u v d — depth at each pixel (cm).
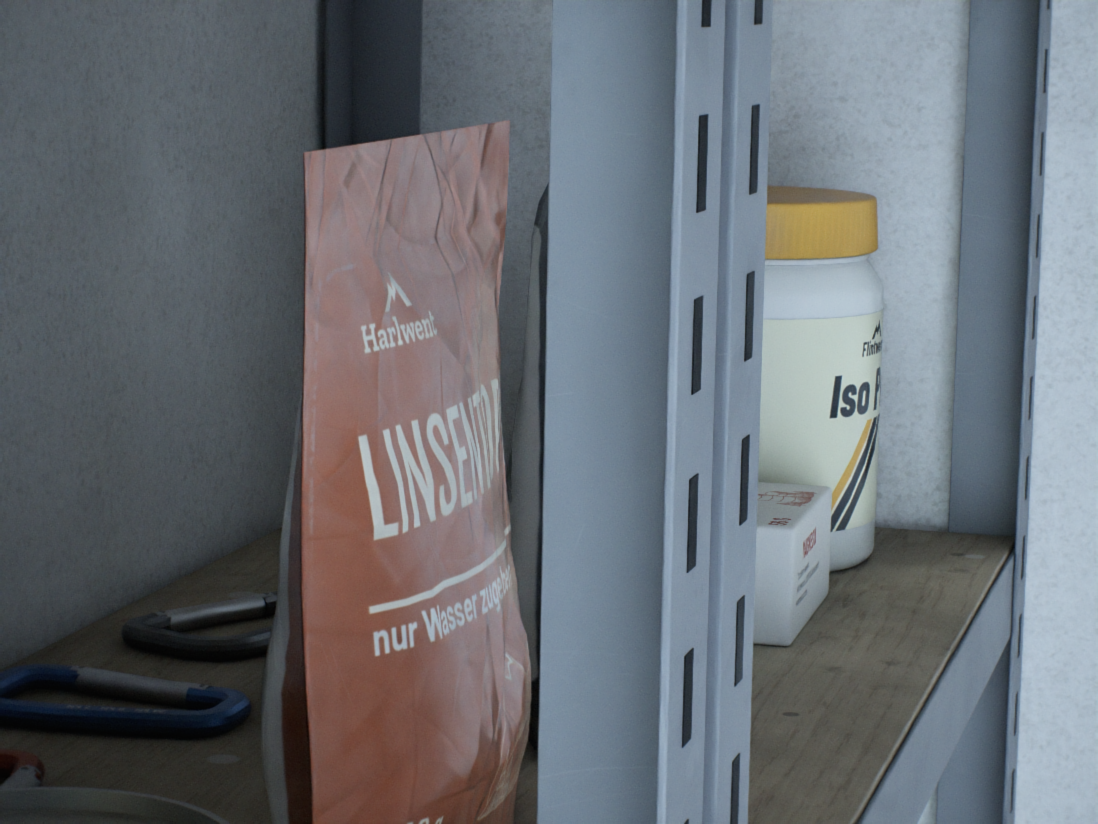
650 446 60.7
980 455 132.9
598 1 59.6
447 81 139.6
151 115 116.5
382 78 138.2
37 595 108.7
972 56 130.3
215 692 97.8
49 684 100.5
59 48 107.7
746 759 66.5
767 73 64.0
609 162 60.1
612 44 59.7
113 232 113.6
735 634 64.2
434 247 78.7
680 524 57.8
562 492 61.4
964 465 133.2
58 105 107.9
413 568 73.9
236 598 116.4
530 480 93.4
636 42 59.5
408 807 74.0
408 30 137.5
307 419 70.1
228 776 90.5
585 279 60.6
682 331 56.9
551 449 61.3
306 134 134.5
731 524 63.0
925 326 135.0
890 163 134.3
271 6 129.1
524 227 139.6
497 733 78.7
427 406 75.3
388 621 73.1
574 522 61.4
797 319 120.3
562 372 61.0
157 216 117.8
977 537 132.3
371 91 138.4
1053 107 131.8
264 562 123.6
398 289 74.6
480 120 139.5
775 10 134.7
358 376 71.8
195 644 105.3
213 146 123.3
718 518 62.3
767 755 94.2
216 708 95.5
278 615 74.0
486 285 82.9
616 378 60.7
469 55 139.1
